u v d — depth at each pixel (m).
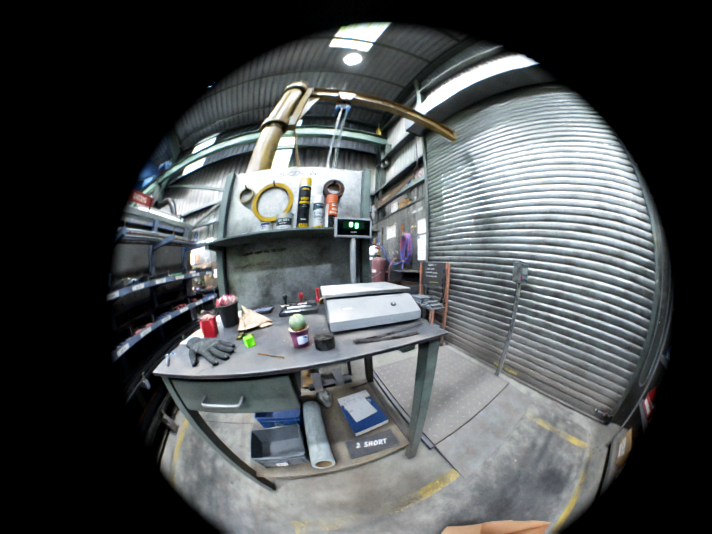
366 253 0.941
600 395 0.365
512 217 1.154
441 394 1.204
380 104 0.735
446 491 0.436
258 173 0.520
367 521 0.271
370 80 1.249
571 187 0.483
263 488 0.278
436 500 0.389
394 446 0.631
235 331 0.397
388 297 0.552
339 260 0.916
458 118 1.110
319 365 0.301
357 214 0.893
